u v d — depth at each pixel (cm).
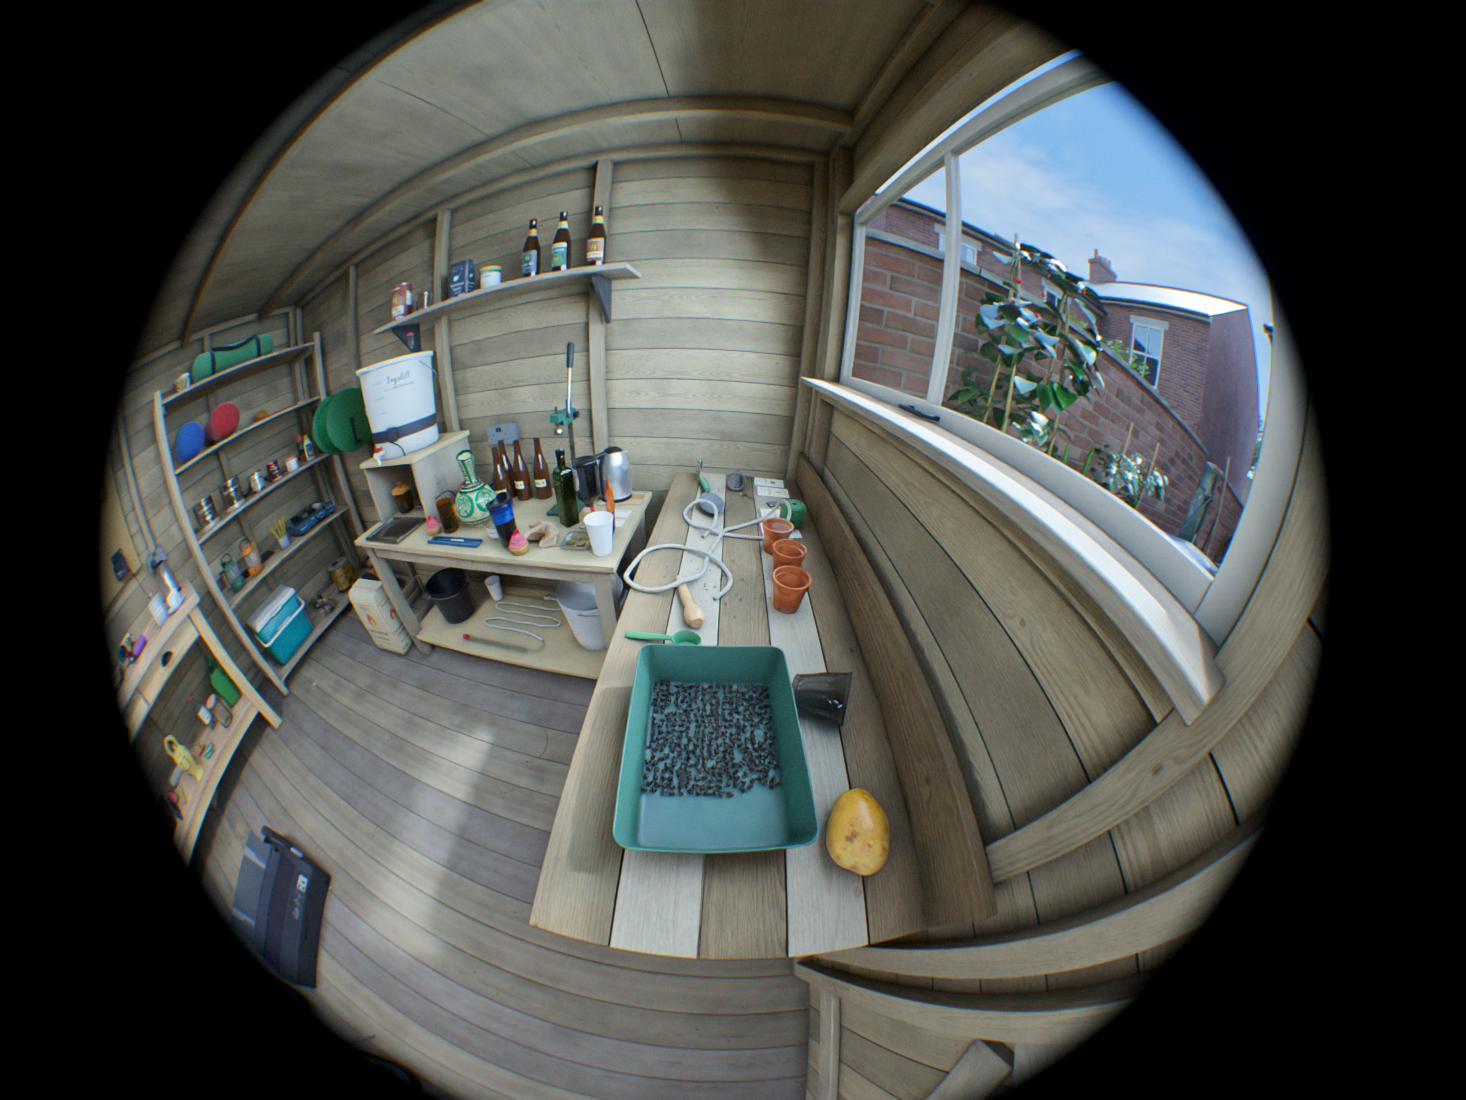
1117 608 10.9
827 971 38.0
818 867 30.0
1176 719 6.5
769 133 59.3
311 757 68.9
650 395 128.6
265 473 91.6
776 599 70.2
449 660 142.9
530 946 48.7
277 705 77.0
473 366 119.3
